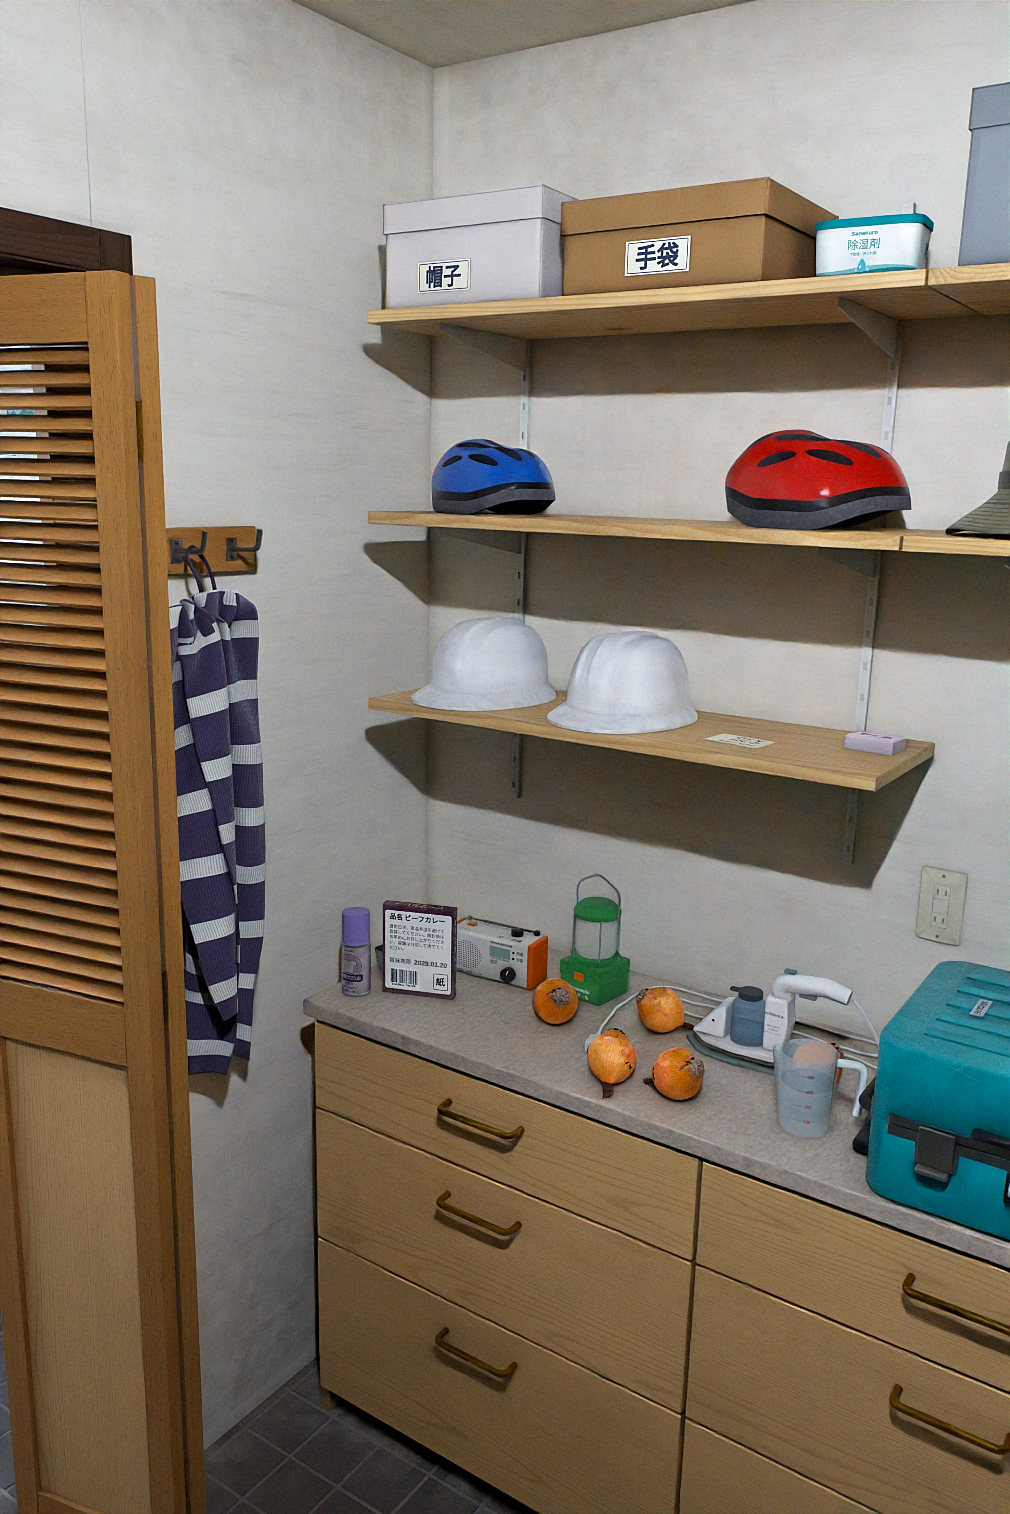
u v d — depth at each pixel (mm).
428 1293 2036
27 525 1552
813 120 1785
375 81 2020
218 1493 2086
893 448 1803
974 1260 1475
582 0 1815
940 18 1665
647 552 2065
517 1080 1832
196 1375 1802
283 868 2121
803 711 1957
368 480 2154
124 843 1574
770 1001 1851
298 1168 2279
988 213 1421
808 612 1922
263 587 1980
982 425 1727
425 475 2285
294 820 2126
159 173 1696
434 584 2338
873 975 1969
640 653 1878
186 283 1762
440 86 2134
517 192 1770
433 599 2346
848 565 1736
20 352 1496
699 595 2025
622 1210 1769
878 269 1610
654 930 2193
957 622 1795
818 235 1644
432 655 2372
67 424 1482
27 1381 1874
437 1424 2081
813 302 1610
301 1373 2370
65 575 1534
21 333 1472
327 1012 2045
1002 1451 1462
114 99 1620
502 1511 2064
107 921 1620
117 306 1413
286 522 2001
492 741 2326
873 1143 1531
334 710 2170
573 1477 1921
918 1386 1548
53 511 1520
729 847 2076
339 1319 2180
